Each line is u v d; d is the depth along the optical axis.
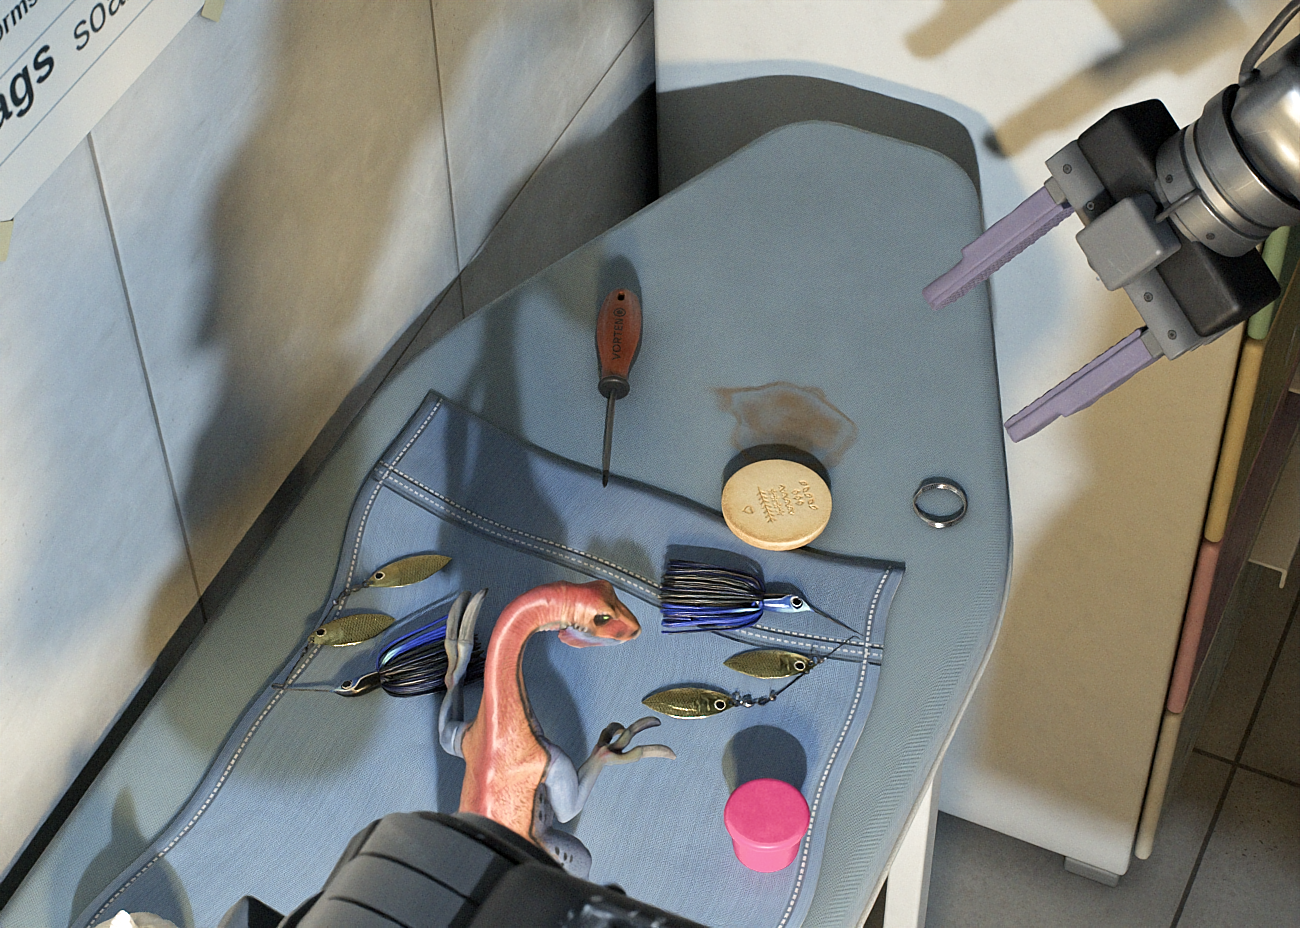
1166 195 1.166
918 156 1.598
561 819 1.165
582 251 1.550
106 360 1.227
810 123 1.623
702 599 1.353
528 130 1.626
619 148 1.788
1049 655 2.033
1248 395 1.748
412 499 1.418
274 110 1.306
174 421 1.310
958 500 1.413
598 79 1.710
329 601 1.372
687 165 1.822
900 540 1.395
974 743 2.159
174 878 1.259
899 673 1.336
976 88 1.655
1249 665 2.377
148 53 1.172
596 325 1.482
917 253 1.541
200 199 1.264
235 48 1.249
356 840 0.777
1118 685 2.022
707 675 1.336
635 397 1.469
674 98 1.780
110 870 1.267
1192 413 1.776
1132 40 1.573
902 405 1.460
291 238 1.368
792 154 1.602
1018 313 1.782
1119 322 1.746
